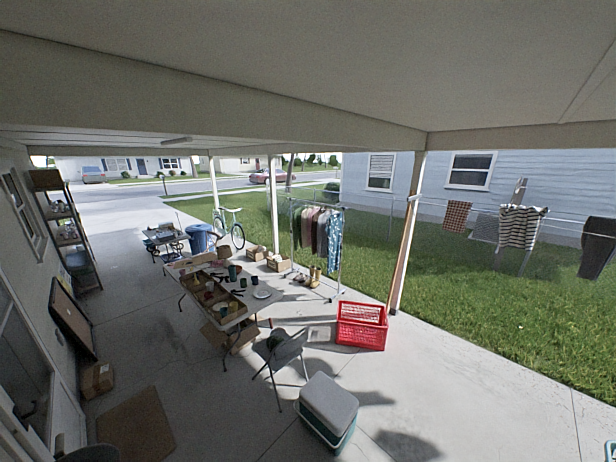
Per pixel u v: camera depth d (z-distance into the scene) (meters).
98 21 0.447
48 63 0.518
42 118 0.533
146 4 0.400
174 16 0.436
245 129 0.910
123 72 0.614
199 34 0.501
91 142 3.502
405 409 2.011
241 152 4.938
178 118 0.735
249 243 6.001
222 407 2.033
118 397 2.113
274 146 4.117
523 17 0.437
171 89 0.702
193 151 5.809
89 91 0.577
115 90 0.612
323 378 1.922
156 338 2.821
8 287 1.394
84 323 2.818
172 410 2.006
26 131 2.075
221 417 1.953
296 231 3.582
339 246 3.482
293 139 1.100
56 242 3.315
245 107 0.887
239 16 0.438
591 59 0.616
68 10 0.411
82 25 0.459
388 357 2.545
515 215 1.987
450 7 0.411
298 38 0.521
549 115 1.423
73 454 0.840
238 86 0.847
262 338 2.823
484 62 0.647
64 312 2.397
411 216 2.696
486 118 1.551
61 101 0.548
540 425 1.871
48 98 0.532
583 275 1.758
